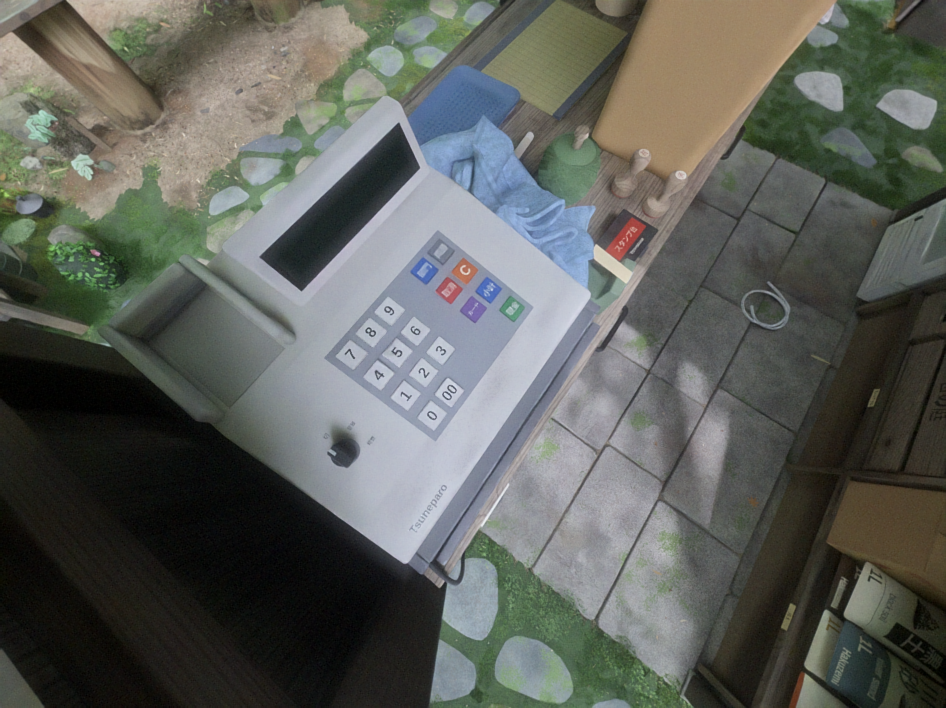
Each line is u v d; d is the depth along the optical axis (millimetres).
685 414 1219
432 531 278
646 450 1184
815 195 1491
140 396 377
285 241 237
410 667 250
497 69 554
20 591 173
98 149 1586
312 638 275
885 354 1137
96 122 1634
